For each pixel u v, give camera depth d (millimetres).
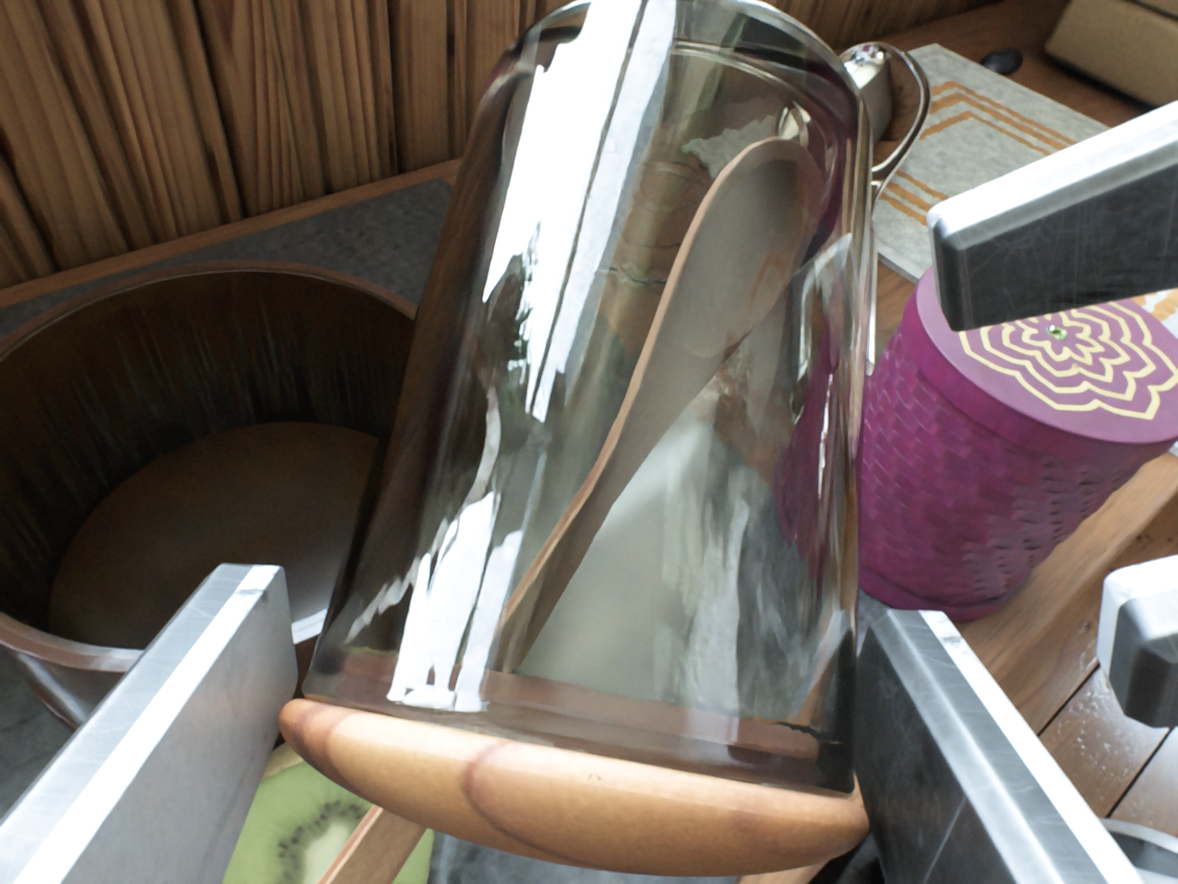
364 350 279
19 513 239
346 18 392
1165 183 105
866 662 99
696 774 75
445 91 455
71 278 363
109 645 248
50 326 233
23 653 170
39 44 321
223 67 371
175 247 386
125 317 251
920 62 628
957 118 570
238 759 88
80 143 354
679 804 71
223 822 85
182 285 255
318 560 276
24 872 57
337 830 192
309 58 396
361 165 453
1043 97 612
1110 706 1118
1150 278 117
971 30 697
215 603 89
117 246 395
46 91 333
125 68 346
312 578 271
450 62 447
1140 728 1101
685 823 72
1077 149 110
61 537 263
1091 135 578
